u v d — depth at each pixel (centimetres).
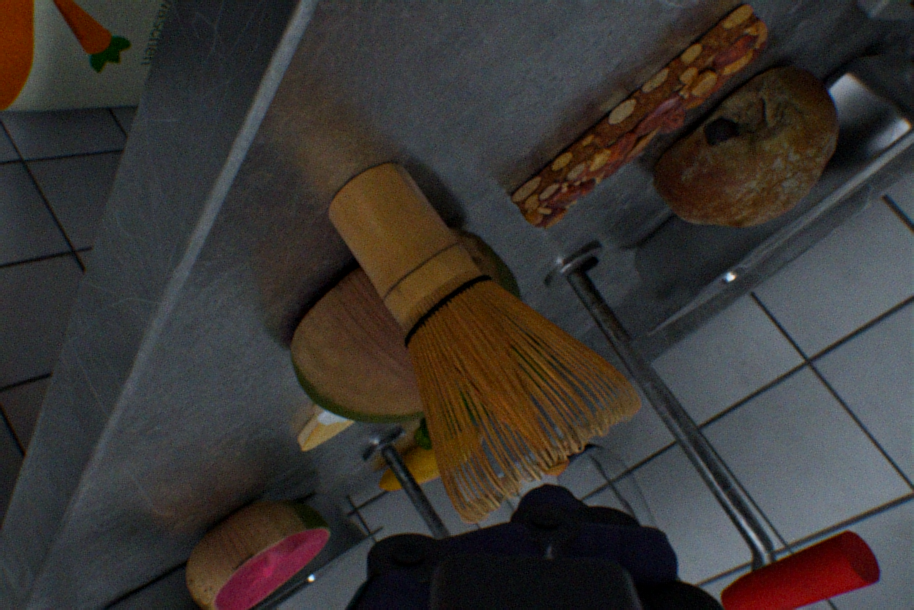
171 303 22.3
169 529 47.8
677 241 59.5
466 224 32.1
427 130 22.7
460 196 28.9
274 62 16.1
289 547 55.2
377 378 28.2
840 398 74.1
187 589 60.1
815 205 50.4
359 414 30.5
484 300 21.0
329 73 17.3
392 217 22.0
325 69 17.1
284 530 52.8
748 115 39.0
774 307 76.0
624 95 30.3
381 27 17.0
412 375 28.5
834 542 33.7
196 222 19.8
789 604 35.3
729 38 29.4
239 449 41.3
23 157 99.3
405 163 23.7
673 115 31.9
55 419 31.0
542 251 44.5
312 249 25.0
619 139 30.7
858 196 66.7
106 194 102.7
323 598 86.3
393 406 29.5
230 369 29.8
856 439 73.9
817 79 40.1
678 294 60.0
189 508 46.1
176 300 22.2
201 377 28.7
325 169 21.0
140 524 42.2
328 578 88.0
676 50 29.5
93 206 100.5
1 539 41.8
